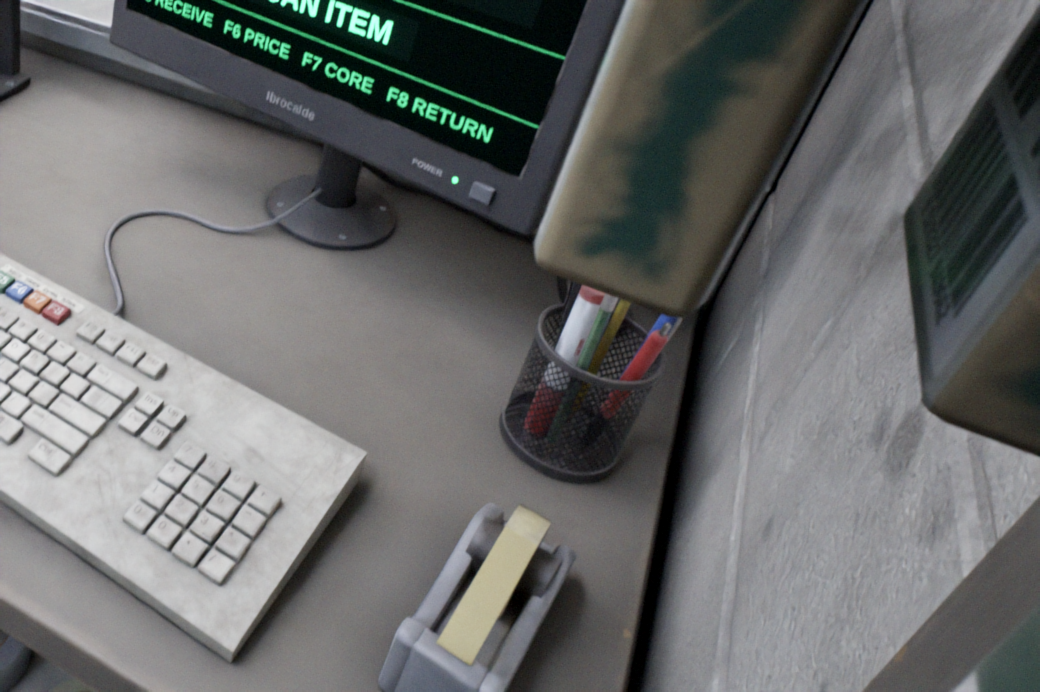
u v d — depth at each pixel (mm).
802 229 669
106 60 1179
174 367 709
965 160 158
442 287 857
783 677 387
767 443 545
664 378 774
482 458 695
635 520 656
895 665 259
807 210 677
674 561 651
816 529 417
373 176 1006
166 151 1027
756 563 479
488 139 682
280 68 787
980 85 434
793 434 504
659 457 704
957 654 232
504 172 681
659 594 655
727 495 584
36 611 578
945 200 160
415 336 801
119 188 963
